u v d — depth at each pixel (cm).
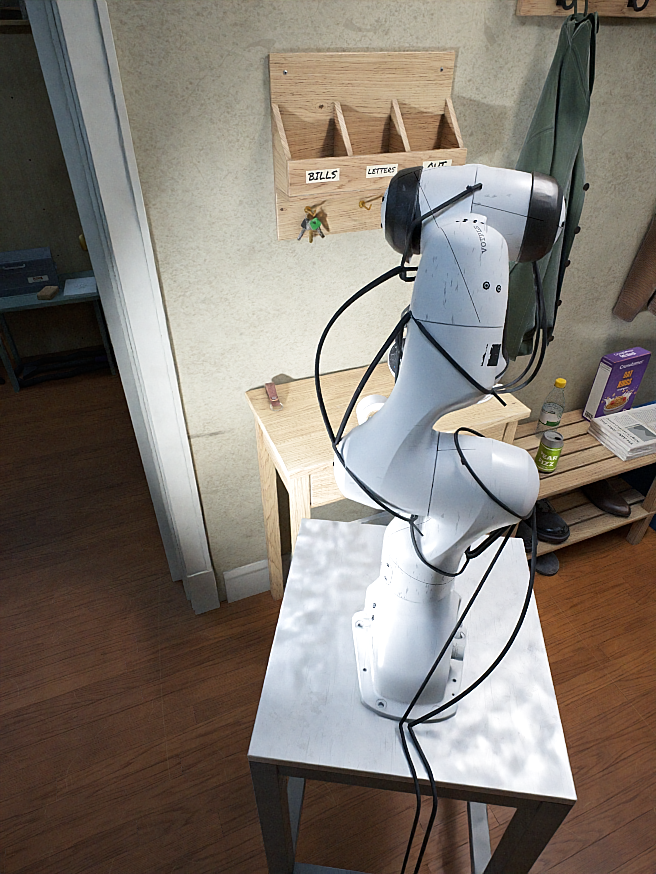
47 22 97.3
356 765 73.5
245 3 96.1
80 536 205.9
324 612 92.6
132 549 200.9
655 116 141.9
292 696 81.0
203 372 133.1
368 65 108.1
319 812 134.3
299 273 128.3
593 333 179.6
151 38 93.9
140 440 152.0
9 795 136.8
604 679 162.1
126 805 135.2
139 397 135.3
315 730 77.1
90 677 161.6
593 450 176.8
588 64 110.1
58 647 169.3
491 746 75.6
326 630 89.9
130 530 208.5
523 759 74.2
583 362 185.9
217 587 178.5
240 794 137.3
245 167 111.0
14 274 266.2
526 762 73.9
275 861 99.0
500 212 62.8
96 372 302.5
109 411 272.2
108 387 290.1
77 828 131.3
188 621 176.9
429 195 63.9
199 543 162.1
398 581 76.8
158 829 131.2
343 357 146.6
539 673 84.1
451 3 108.7
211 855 127.2
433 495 65.5
